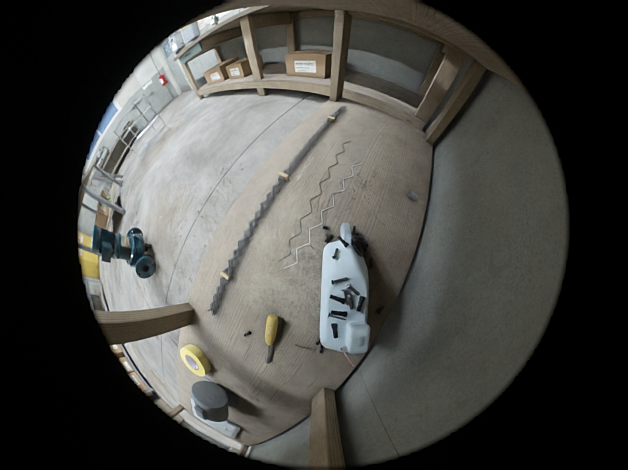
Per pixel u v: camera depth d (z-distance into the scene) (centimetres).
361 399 18.6
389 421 7.4
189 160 69.4
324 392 24.6
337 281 22.3
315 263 38.0
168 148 75.9
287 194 43.1
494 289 10.8
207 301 33.3
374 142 50.3
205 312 32.2
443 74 26.6
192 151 71.8
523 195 8.0
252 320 33.0
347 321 21.0
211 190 62.8
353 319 21.1
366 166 46.8
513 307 5.5
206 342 28.9
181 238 55.4
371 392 18.8
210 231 57.1
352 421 12.4
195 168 67.2
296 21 34.1
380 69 69.1
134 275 44.3
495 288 10.7
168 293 46.4
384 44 43.9
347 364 30.0
